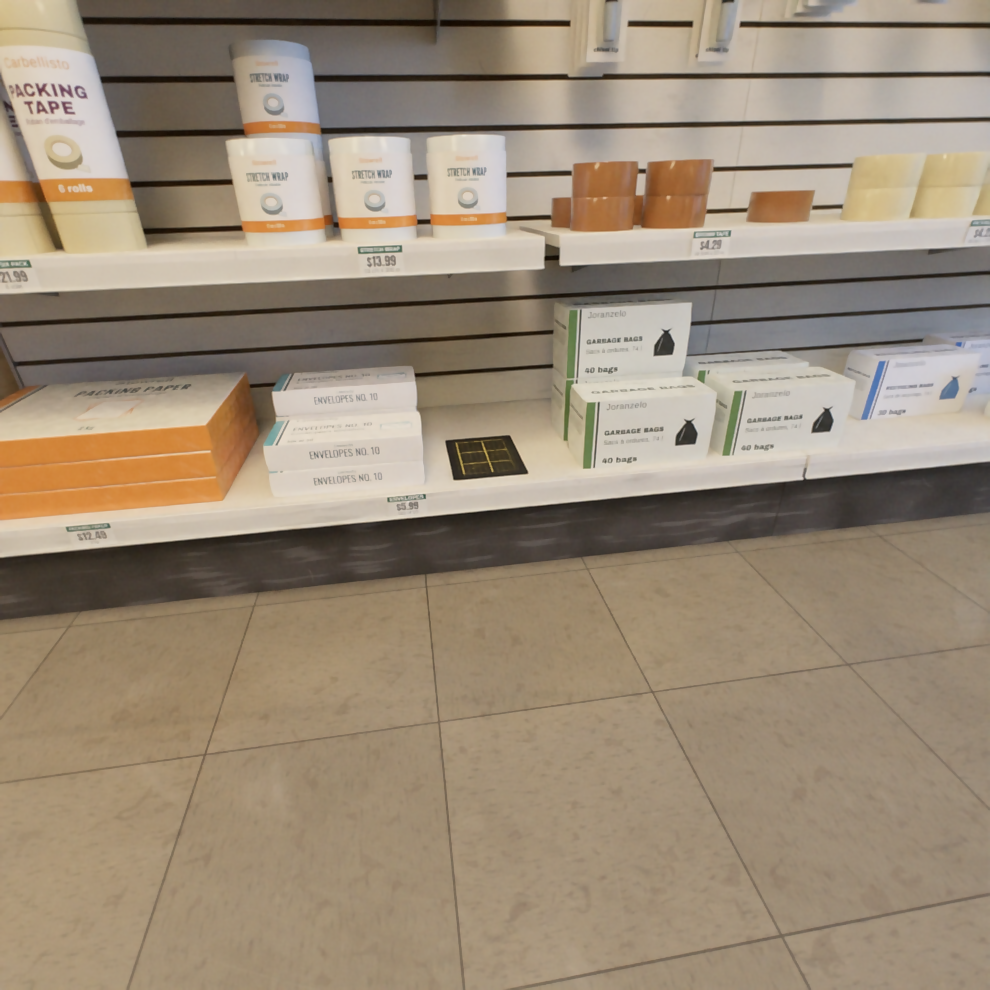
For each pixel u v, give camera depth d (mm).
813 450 1033
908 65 1110
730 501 1091
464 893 577
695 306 1276
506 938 541
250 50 815
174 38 927
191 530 902
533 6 978
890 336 1386
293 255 800
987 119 1192
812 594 983
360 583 1043
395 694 809
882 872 585
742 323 1312
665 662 851
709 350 1331
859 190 962
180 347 1153
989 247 1315
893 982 504
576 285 1214
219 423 920
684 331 1028
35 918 565
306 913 564
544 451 1060
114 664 875
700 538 1123
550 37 1002
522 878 588
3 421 889
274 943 541
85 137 726
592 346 1014
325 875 595
